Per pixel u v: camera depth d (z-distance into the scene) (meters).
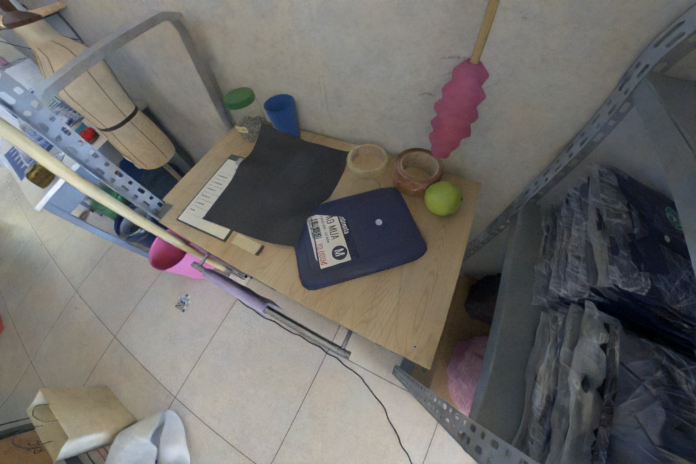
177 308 1.180
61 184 0.683
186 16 0.418
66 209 0.738
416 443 0.845
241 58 0.472
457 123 0.304
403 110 0.418
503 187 0.454
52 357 1.073
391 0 0.272
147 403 0.964
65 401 0.730
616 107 0.205
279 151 0.535
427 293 0.365
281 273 0.400
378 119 0.463
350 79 0.411
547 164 0.362
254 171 0.512
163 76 0.651
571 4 0.174
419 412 0.898
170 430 0.868
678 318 0.180
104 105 0.558
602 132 0.262
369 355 1.021
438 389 0.624
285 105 0.523
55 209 0.697
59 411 0.666
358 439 0.869
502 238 0.591
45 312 1.215
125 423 0.862
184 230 0.460
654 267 0.198
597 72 0.215
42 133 0.259
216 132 0.825
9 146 1.070
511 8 0.216
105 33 0.551
